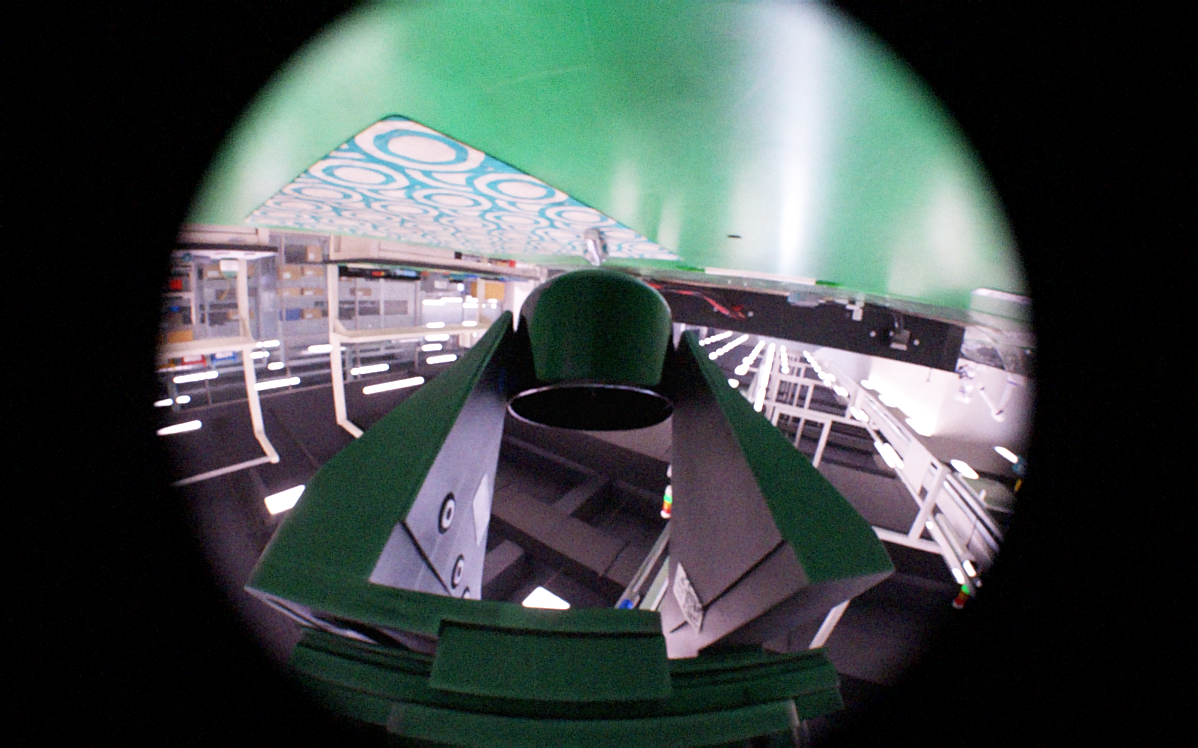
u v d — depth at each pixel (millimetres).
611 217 219
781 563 50
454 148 115
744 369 13039
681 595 85
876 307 515
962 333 547
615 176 139
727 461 70
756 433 69
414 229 324
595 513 6727
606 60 62
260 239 933
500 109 87
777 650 2965
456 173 146
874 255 195
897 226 130
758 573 56
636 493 6873
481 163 132
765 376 4842
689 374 95
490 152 121
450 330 2114
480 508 85
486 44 58
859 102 58
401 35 52
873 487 4615
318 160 122
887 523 3666
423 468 52
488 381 81
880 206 114
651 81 69
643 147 107
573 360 80
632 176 137
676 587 90
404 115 89
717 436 76
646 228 241
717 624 67
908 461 1834
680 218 199
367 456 52
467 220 264
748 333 736
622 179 142
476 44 58
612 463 5623
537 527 4763
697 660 71
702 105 76
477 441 77
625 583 3887
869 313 602
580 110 86
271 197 177
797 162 97
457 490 67
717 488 74
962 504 1545
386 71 65
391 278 2027
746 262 337
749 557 58
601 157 120
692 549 83
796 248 227
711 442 79
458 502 68
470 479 75
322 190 169
